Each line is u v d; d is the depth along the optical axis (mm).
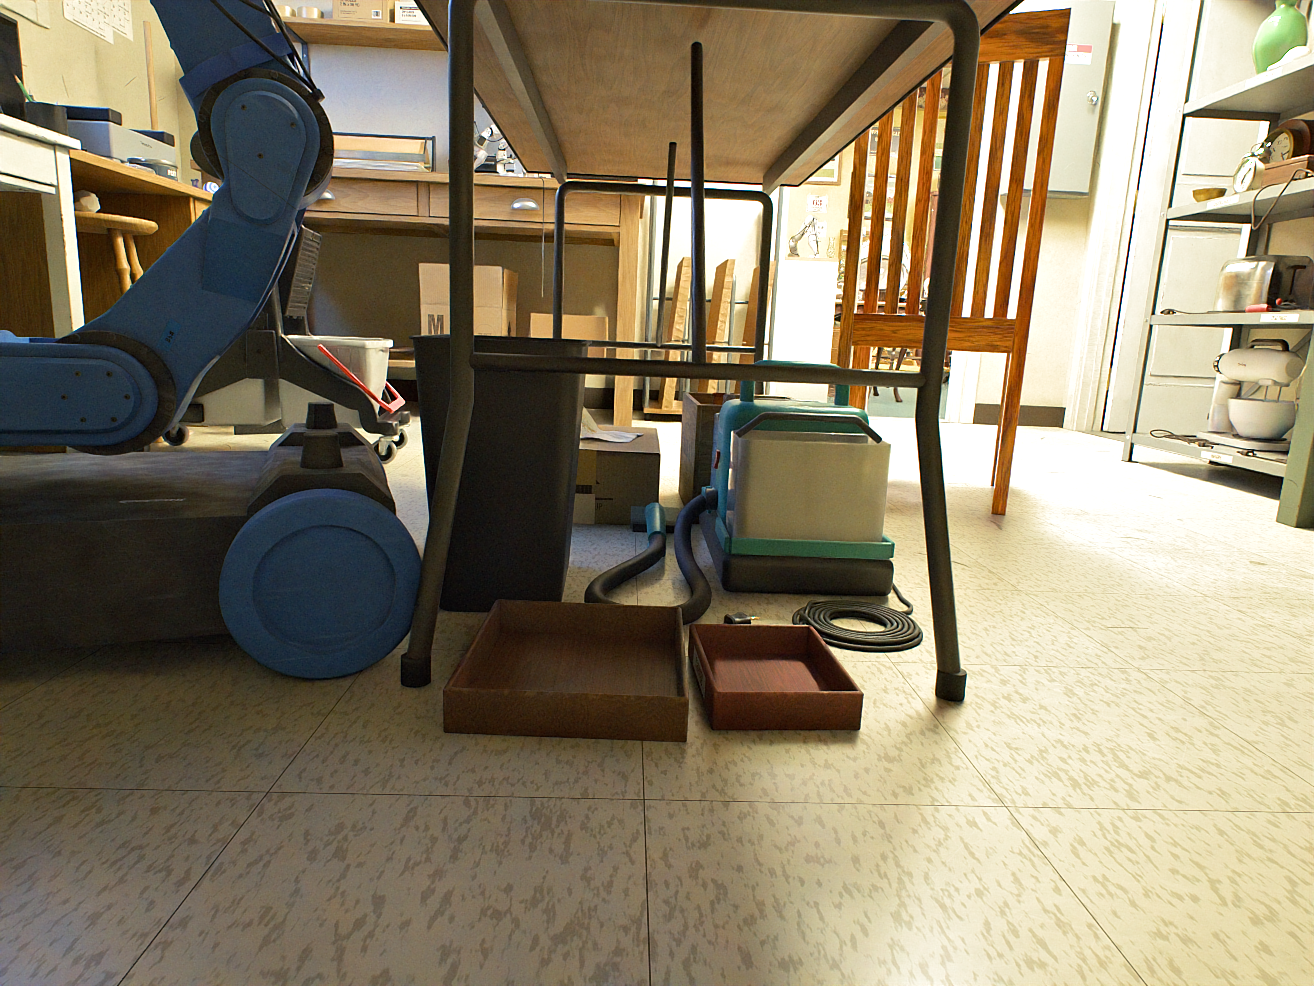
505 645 975
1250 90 2453
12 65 2394
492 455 1036
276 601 845
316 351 2074
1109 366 3785
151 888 548
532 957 503
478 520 1057
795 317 4325
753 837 633
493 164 3398
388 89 3583
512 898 554
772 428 1321
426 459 1041
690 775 717
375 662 885
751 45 1104
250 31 928
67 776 674
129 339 931
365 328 3779
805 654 988
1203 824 677
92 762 696
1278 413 2448
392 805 653
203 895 544
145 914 524
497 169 3090
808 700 801
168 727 759
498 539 1065
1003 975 505
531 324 3165
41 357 884
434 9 1026
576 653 960
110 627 838
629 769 722
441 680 884
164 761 702
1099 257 3691
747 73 1224
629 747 760
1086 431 3801
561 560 1089
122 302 933
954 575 1369
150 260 2591
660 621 1016
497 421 1026
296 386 2119
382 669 905
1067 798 707
